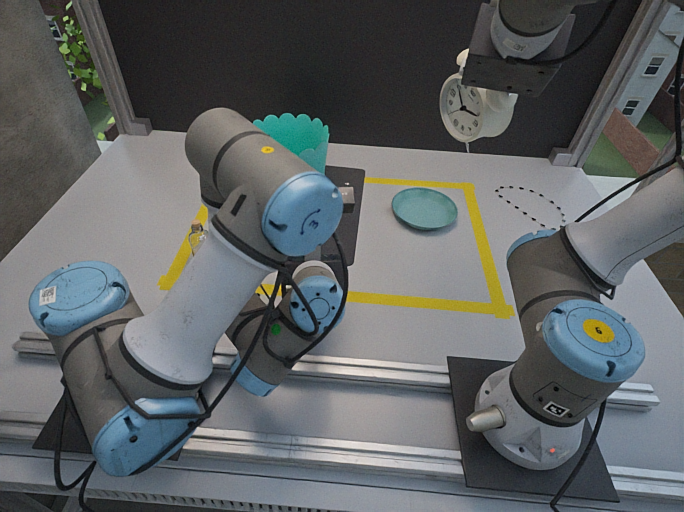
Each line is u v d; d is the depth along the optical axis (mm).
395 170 1054
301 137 1015
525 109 1038
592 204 980
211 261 346
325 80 1022
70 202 906
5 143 936
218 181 371
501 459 515
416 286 768
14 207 974
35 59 1005
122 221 868
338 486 521
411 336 686
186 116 1118
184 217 885
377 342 675
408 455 522
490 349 674
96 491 531
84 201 911
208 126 386
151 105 1103
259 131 384
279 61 999
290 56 989
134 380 346
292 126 999
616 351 393
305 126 995
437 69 985
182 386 361
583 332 407
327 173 1025
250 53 991
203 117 396
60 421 386
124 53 1013
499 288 772
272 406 590
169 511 1195
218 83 1048
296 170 331
